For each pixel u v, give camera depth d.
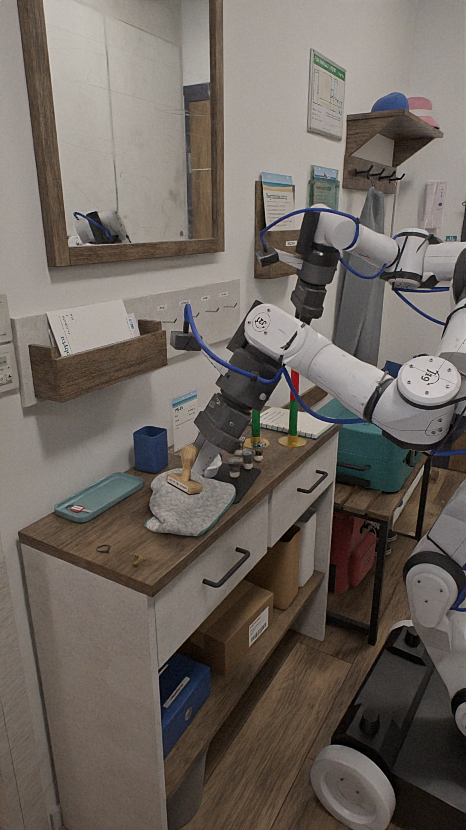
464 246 1.260
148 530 1.049
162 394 1.397
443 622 1.235
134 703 1.016
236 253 1.589
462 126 2.666
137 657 0.969
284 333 0.810
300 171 1.854
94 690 1.075
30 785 1.211
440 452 0.784
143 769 1.067
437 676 1.538
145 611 0.918
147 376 1.331
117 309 1.164
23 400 1.012
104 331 1.124
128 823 1.160
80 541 1.014
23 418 1.031
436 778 1.260
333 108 1.976
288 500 1.386
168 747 1.193
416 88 2.718
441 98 2.677
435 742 1.345
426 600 1.230
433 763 1.294
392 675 1.514
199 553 1.009
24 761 1.181
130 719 1.039
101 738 1.115
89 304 1.114
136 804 1.120
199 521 1.068
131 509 1.125
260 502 1.237
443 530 1.215
